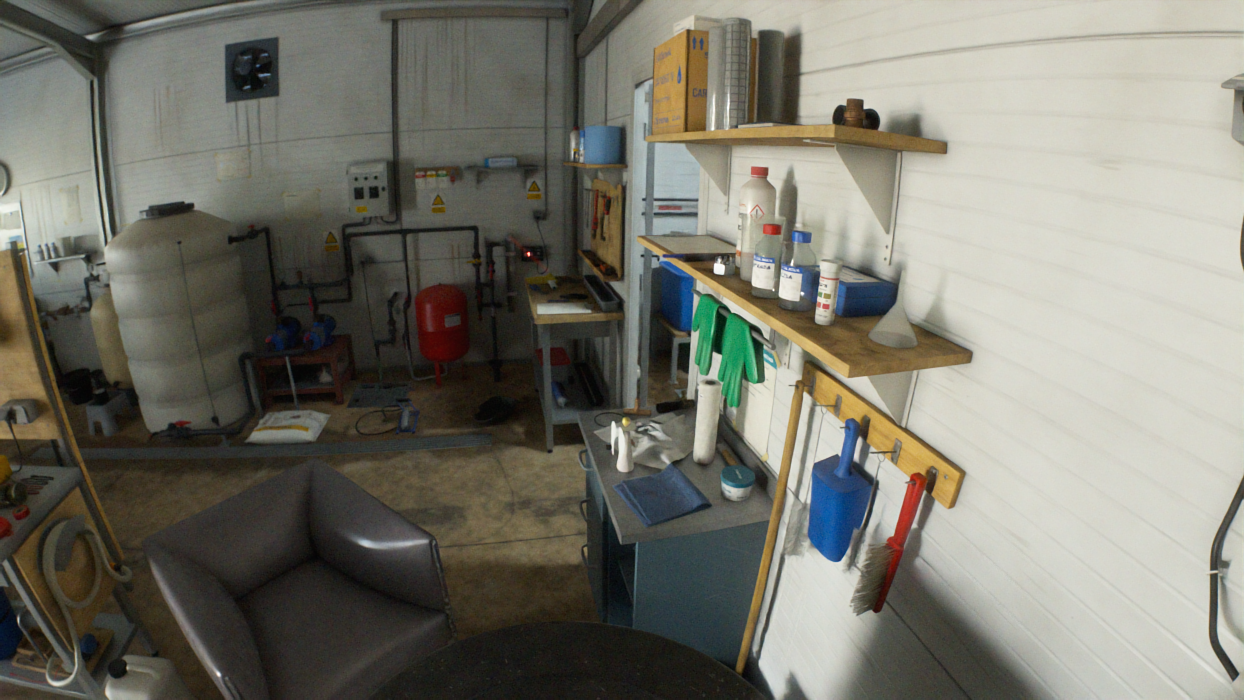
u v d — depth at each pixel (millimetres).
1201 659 335
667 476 1463
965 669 704
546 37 3715
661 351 4799
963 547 743
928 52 747
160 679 1143
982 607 689
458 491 2766
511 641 659
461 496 2725
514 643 656
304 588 1391
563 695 570
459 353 3953
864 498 963
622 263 2979
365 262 3893
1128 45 415
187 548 1231
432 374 4240
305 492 1593
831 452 1130
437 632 1434
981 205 692
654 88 1515
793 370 1283
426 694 561
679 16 1834
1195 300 387
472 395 3901
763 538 1369
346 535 1447
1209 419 372
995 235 672
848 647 1043
